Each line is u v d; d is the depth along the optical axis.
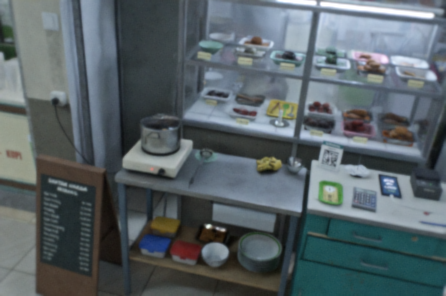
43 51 2.310
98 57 2.651
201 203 2.726
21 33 2.291
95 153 2.823
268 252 2.312
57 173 2.173
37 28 2.257
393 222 1.803
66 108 2.442
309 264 2.004
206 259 2.247
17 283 2.469
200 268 2.289
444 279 1.876
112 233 2.441
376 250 1.888
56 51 2.293
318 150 2.383
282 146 2.421
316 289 2.062
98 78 2.695
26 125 2.717
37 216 2.274
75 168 2.134
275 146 2.430
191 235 2.518
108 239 2.493
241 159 2.303
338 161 2.106
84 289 2.307
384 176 2.106
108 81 2.836
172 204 3.237
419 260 1.861
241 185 2.080
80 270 2.283
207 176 2.130
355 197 1.910
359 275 1.969
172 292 2.490
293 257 2.745
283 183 2.122
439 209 1.911
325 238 1.935
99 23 2.595
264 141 2.432
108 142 2.988
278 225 2.669
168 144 2.110
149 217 2.612
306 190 2.513
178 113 2.439
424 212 1.879
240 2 2.086
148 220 2.625
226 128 2.409
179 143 2.179
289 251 2.051
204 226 2.553
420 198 1.979
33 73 2.386
